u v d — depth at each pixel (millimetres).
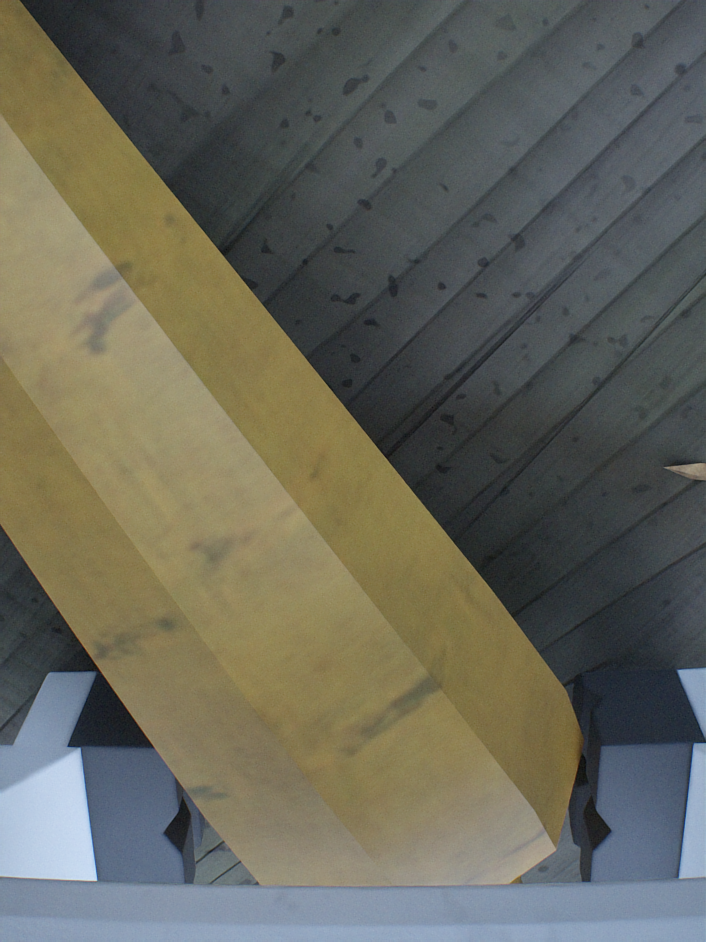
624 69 104
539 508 126
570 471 123
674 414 121
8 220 85
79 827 115
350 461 101
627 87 104
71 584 97
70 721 118
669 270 113
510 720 107
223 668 97
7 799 106
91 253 87
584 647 135
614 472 124
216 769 104
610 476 124
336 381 118
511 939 75
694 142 107
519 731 108
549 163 108
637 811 116
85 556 95
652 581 131
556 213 110
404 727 101
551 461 123
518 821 106
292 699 98
